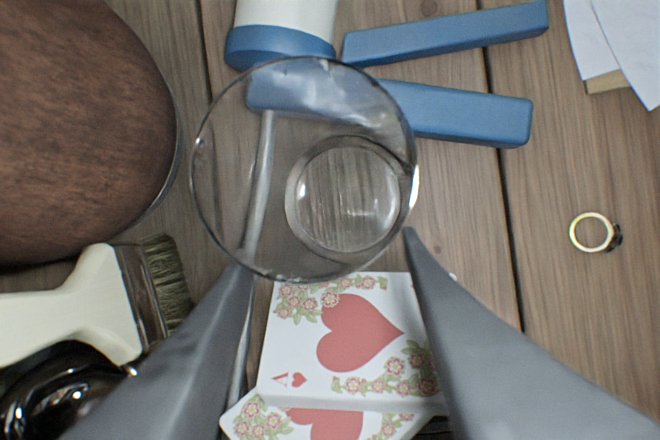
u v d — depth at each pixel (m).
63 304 0.198
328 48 0.270
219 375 0.133
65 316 0.197
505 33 0.277
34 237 0.218
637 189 0.289
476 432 0.089
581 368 0.291
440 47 0.278
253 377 0.309
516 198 0.295
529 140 0.295
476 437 0.089
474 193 0.298
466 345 0.111
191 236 0.314
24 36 0.180
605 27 0.277
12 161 0.182
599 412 0.088
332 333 0.264
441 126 0.273
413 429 0.256
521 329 0.304
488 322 0.118
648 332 0.287
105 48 0.225
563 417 0.088
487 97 0.274
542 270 0.293
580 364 0.291
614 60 0.286
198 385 0.118
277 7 0.258
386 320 0.264
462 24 0.276
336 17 0.307
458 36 0.276
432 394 0.241
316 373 0.253
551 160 0.294
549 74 0.294
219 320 0.141
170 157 0.281
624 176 0.290
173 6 0.317
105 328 0.219
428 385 0.244
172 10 0.317
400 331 0.260
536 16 0.277
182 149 0.309
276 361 0.259
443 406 0.242
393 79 0.303
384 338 0.259
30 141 0.185
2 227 0.200
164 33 0.317
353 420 0.255
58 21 0.202
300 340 0.264
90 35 0.219
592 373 0.290
